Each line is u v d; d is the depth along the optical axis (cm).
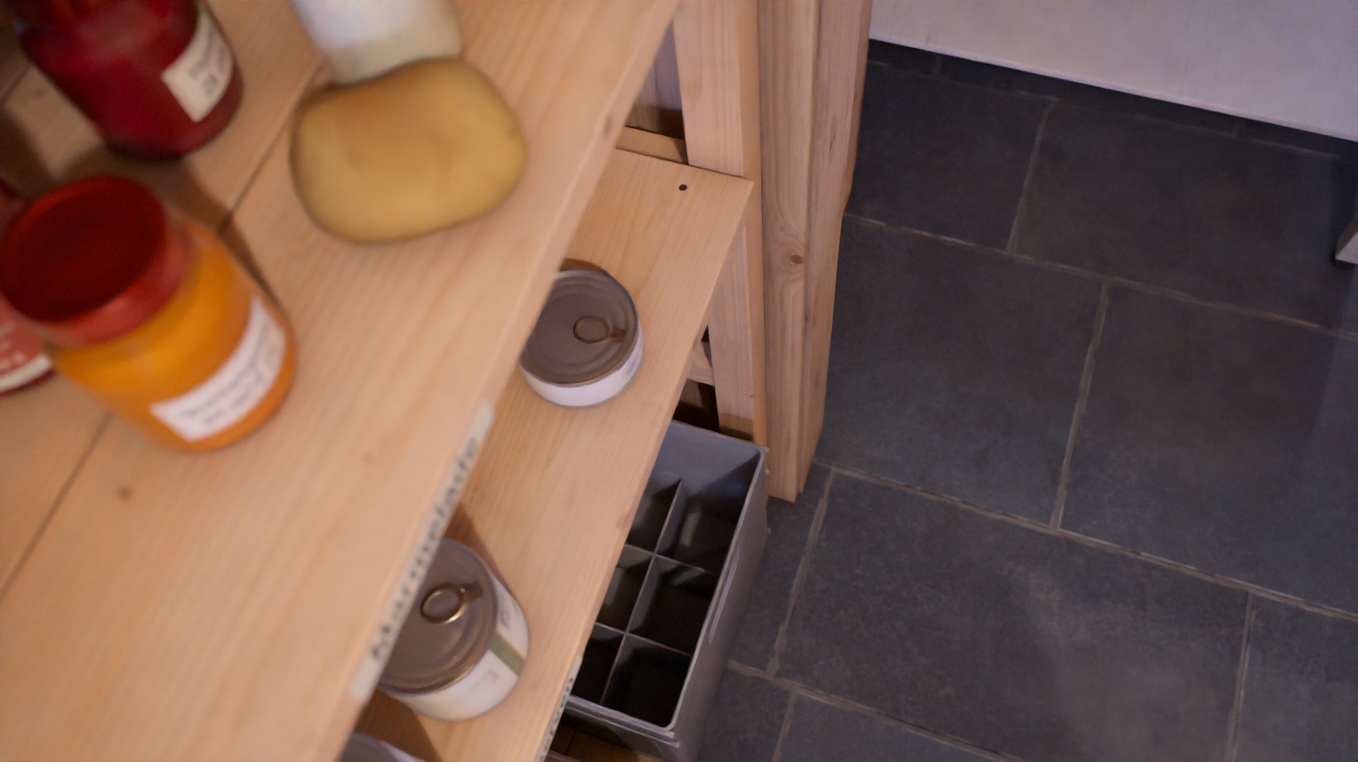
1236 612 139.2
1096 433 151.1
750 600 145.3
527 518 69.0
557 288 72.2
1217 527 144.1
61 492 40.4
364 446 40.0
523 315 42.7
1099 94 175.5
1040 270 162.8
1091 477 148.5
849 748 136.3
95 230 33.8
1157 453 149.1
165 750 35.9
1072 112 174.5
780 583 145.9
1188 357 154.8
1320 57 146.9
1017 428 152.4
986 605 142.3
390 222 40.9
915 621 142.2
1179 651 137.8
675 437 119.5
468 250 43.3
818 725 137.8
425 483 39.1
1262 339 154.9
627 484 69.4
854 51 85.5
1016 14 154.7
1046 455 150.3
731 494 129.9
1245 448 148.3
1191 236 163.0
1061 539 145.2
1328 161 166.5
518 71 47.0
